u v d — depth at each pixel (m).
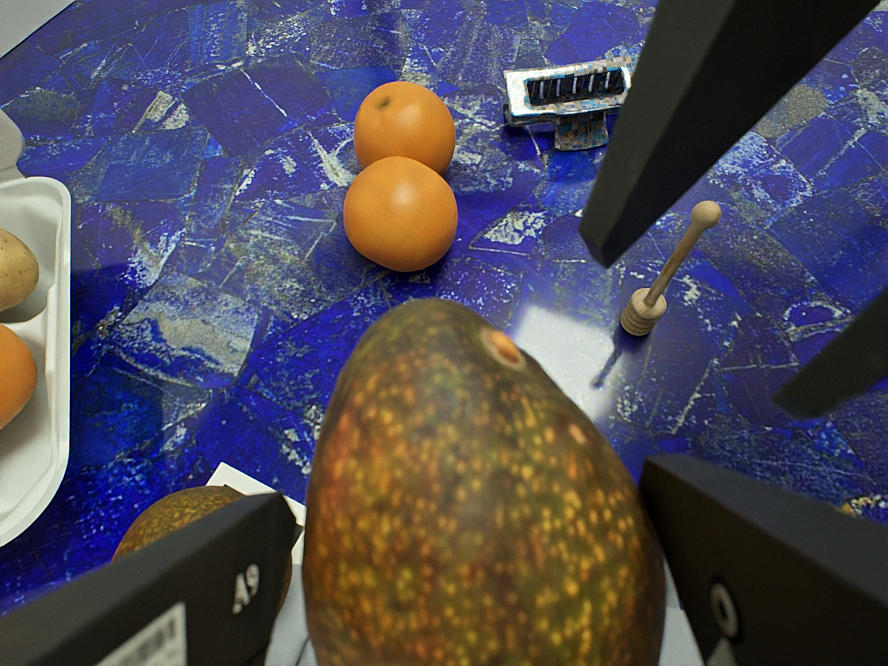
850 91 0.409
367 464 0.078
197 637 0.064
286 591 0.215
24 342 0.296
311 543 0.084
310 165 0.385
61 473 0.239
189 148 0.396
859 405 0.292
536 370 0.095
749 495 0.065
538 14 0.463
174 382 0.308
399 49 0.445
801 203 0.359
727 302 0.324
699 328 0.317
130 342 0.320
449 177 0.377
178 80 0.432
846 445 0.282
